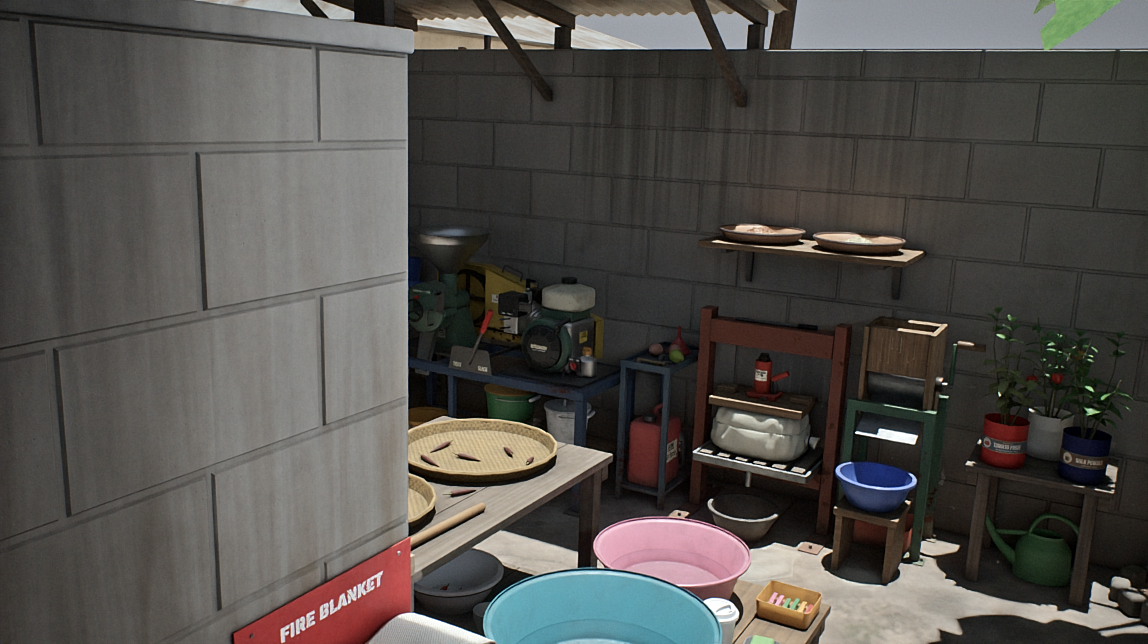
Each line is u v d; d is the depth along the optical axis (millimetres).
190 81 1330
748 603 2587
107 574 1322
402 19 5276
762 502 4192
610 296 4850
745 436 4106
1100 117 3665
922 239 4060
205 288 1399
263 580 1575
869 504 3703
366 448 1753
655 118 4571
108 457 1299
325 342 1625
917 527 3880
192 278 1377
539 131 4896
